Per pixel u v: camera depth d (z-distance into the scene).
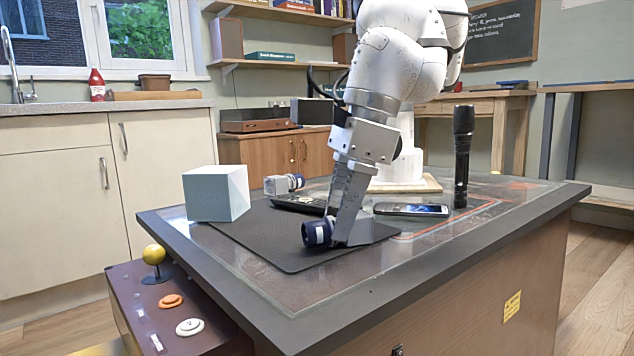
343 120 0.461
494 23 2.608
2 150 1.312
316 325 0.339
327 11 2.681
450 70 0.717
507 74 2.607
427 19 0.481
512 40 2.532
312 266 0.451
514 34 2.514
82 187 1.492
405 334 0.458
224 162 2.327
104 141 1.520
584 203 2.359
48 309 1.527
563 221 0.811
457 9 0.596
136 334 0.426
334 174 0.530
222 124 2.348
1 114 1.268
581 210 2.368
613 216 2.234
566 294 1.516
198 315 0.461
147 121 1.617
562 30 2.293
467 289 0.551
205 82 2.334
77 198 1.486
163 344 0.405
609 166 2.218
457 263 0.458
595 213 2.308
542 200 0.714
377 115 0.454
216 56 2.237
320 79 2.927
